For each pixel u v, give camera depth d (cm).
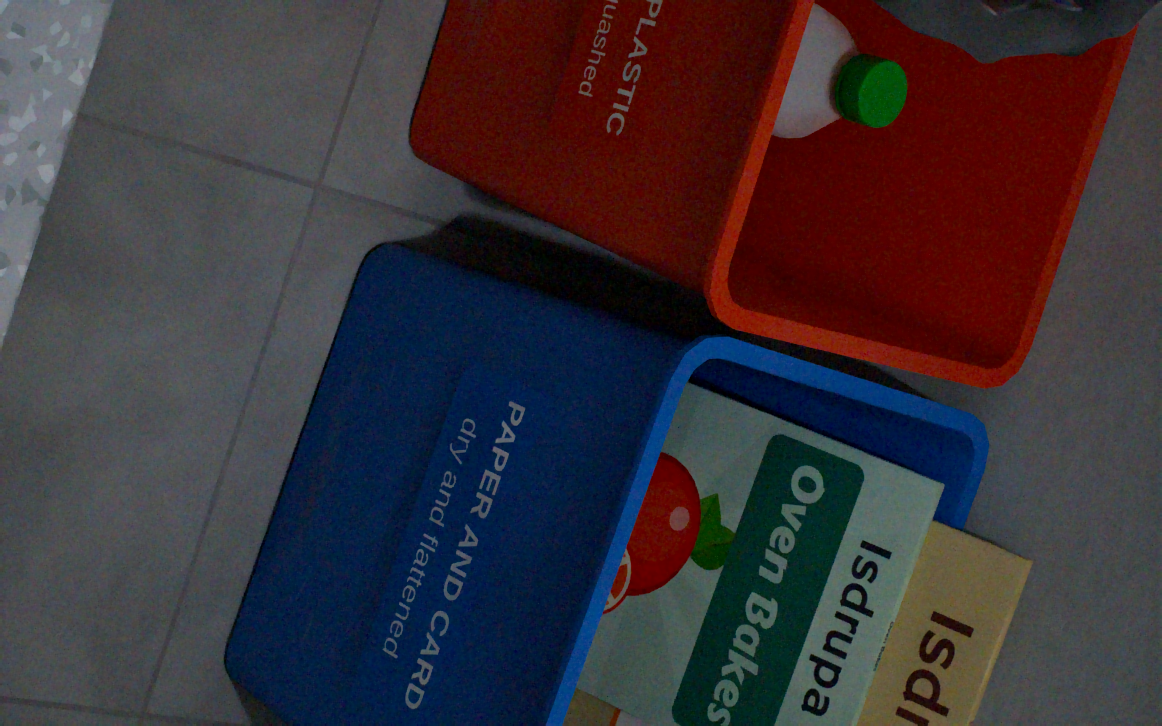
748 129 135.0
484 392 146.0
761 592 156.3
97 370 148.1
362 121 155.0
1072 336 151.1
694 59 139.0
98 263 146.2
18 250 38.0
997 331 152.6
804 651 154.3
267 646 156.1
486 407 145.6
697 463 159.8
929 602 151.3
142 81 144.8
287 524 157.3
